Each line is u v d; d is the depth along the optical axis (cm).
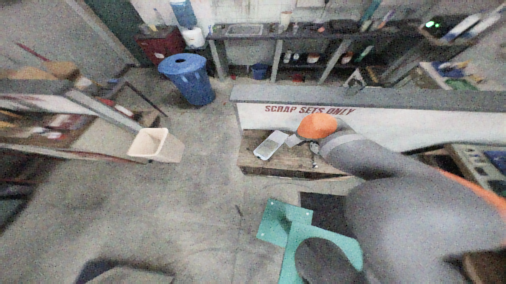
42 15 175.8
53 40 187.1
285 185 150.9
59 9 189.1
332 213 134.4
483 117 67.2
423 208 18.7
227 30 186.2
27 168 153.3
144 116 193.1
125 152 137.1
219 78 261.9
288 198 143.7
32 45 171.0
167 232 133.0
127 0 194.4
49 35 183.2
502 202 19.6
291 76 245.5
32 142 97.1
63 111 109.2
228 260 119.7
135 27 231.5
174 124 206.0
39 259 126.8
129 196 153.0
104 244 130.4
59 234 136.7
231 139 186.5
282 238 124.9
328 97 67.7
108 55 253.0
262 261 118.2
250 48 232.4
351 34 162.9
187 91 191.4
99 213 145.2
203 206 143.7
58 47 192.2
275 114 83.0
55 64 130.9
